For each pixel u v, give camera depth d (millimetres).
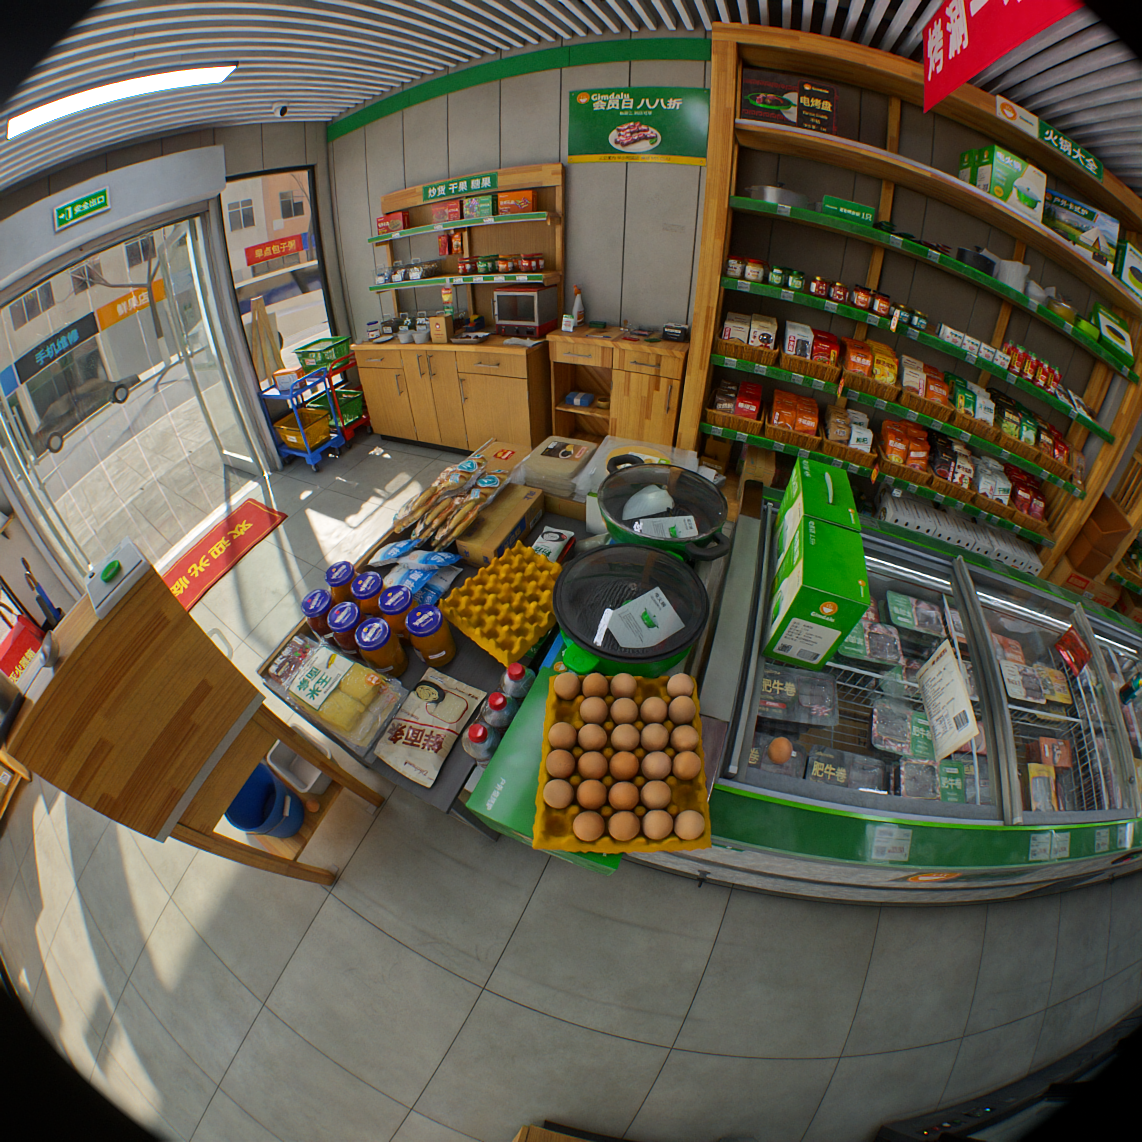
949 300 1452
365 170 2012
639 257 2044
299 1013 513
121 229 831
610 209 1895
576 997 744
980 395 1482
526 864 1082
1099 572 1268
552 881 1043
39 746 178
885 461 1829
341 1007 586
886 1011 524
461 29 922
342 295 2832
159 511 2448
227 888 781
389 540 1240
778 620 724
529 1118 373
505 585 986
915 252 1142
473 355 2272
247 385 2305
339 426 2933
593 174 1771
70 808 636
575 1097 452
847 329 1850
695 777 542
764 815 525
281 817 808
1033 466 1379
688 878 1045
